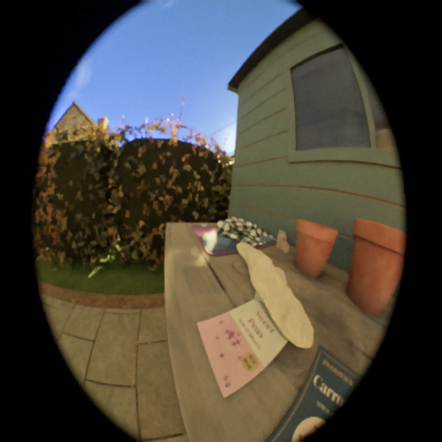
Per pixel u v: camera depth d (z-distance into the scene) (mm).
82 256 870
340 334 64
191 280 181
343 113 509
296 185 400
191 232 425
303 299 144
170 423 178
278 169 483
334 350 52
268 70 426
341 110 497
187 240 345
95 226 877
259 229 494
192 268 214
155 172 1284
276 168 494
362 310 70
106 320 553
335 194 249
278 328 99
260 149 586
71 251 714
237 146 801
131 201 1189
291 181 422
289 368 59
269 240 439
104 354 320
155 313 876
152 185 1294
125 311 745
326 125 810
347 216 210
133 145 1095
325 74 307
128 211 1165
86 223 861
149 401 244
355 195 181
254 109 596
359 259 101
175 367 62
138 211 1263
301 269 224
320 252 181
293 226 419
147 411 186
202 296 152
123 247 1151
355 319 67
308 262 205
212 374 63
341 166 216
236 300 152
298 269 235
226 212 2021
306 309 125
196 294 154
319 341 72
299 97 681
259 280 170
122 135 970
